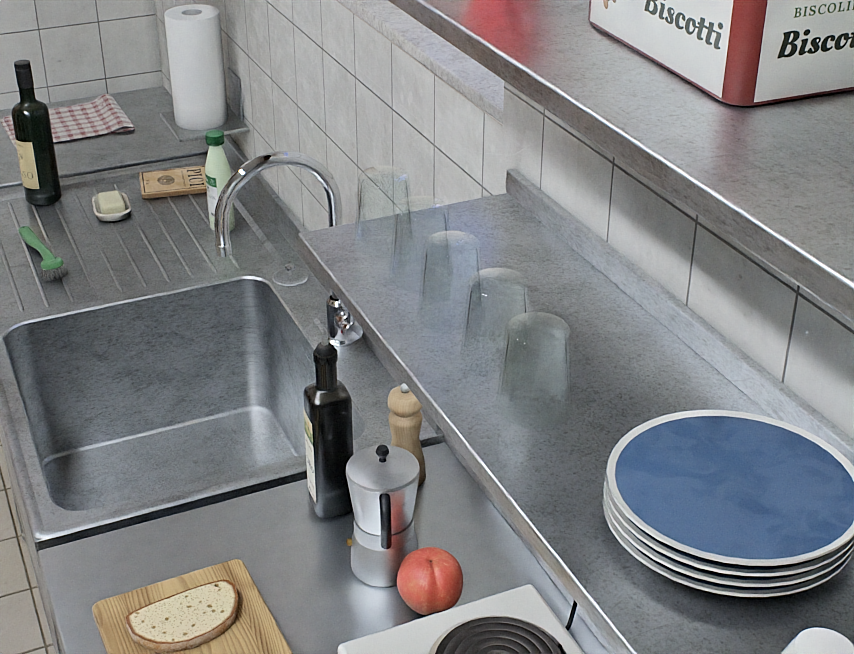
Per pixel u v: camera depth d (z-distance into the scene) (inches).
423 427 76.99
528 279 53.37
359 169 80.98
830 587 37.25
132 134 116.98
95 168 110.35
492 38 35.87
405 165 73.45
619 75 33.23
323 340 64.92
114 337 91.15
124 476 91.05
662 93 32.09
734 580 35.85
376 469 62.32
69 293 91.54
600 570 37.87
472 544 67.73
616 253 52.84
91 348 90.76
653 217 50.02
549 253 55.40
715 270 46.85
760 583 35.69
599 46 35.26
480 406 45.27
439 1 38.96
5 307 90.03
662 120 30.51
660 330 49.81
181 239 99.17
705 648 35.14
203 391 96.13
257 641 60.49
